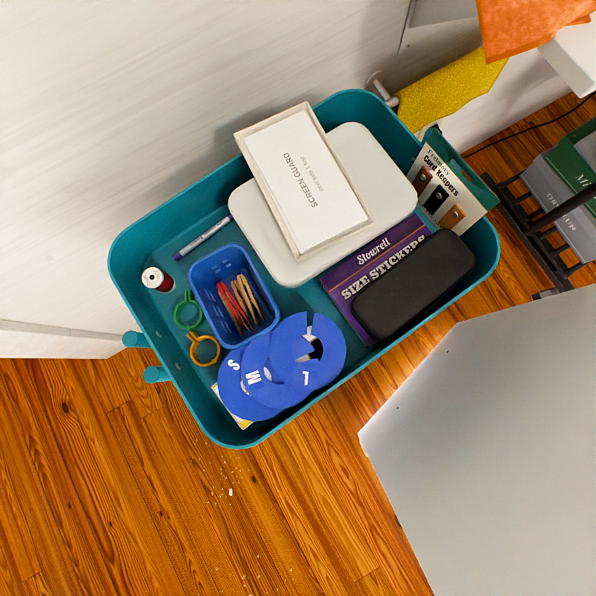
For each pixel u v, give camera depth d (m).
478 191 0.405
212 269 0.466
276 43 0.463
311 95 0.588
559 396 0.395
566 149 0.871
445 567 0.336
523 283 1.176
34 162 0.432
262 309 0.494
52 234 0.558
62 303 0.757
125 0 0.334
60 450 1.133
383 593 1.019
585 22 0.296
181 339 0.494
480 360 0.681
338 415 1.120
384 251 0.476
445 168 0.429
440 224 0.491
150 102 0.443
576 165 0.876
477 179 0.397
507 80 0.932
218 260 0.454
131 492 1.100
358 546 1.045
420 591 1.016
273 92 0.537
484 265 0.447
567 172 0.908
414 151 0.466
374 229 0.420
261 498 1.082
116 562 1.063
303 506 1.073
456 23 0.617
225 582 1.041
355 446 1.100
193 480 1.099
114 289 0.824
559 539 0.263
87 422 1.146
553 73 1.057
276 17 0.430
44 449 1.135
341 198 0.425
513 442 0.399
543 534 0.278
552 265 1.058
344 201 0.424
